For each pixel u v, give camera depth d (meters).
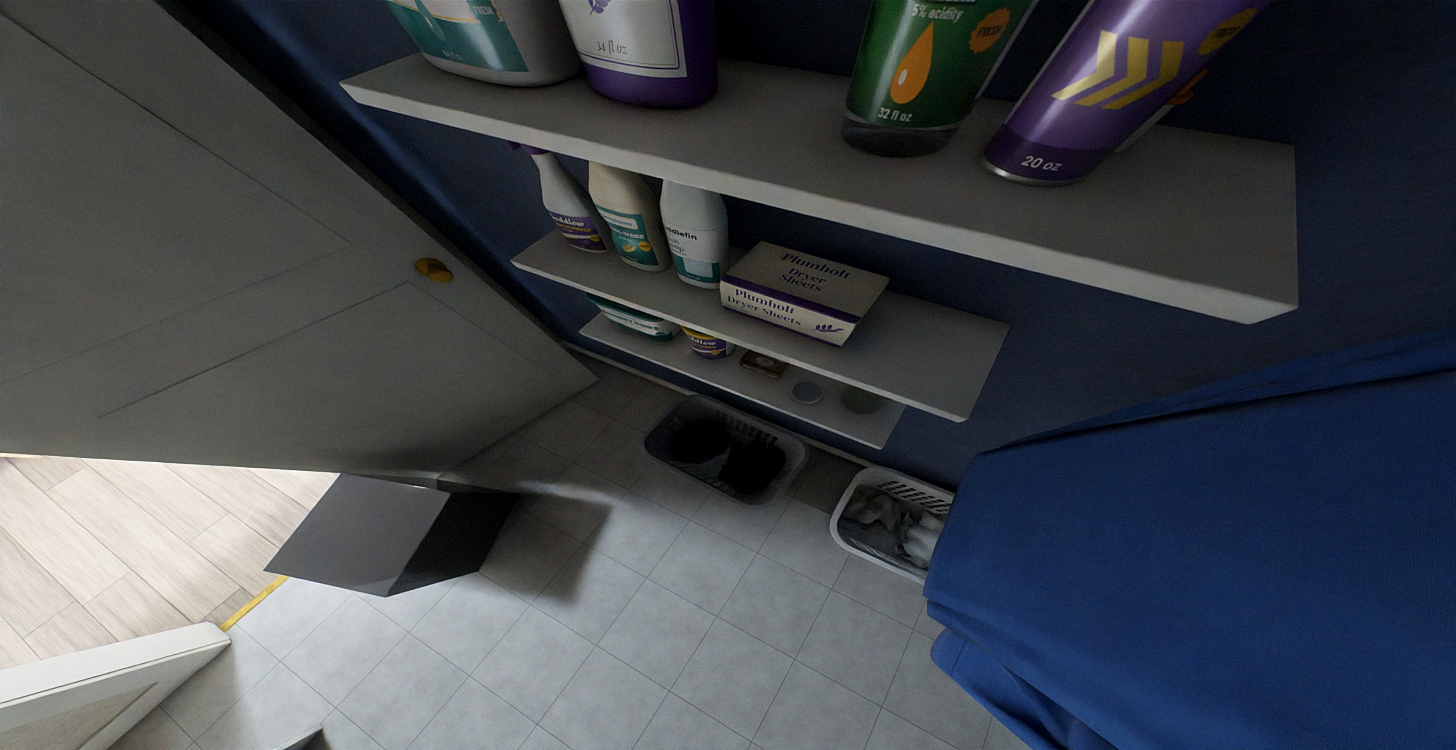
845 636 1.203
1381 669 0.186
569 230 0.501
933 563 0.572
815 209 0.220
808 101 0.267
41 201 0.459
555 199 0.453
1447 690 0.168
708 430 1.505
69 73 0.409
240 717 1.142
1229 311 0.173
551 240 0.559
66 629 1.276
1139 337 0.392
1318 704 0.196
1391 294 0.268
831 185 0.214
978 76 0.183
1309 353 0.332
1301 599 0.219
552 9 0.255
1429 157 0.205
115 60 0.421
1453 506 0.192
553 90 0.288
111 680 1.009
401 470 1.325
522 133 0.269
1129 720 0.252
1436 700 0.170
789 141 0.240
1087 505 0.392
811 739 1.080
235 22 0.550
